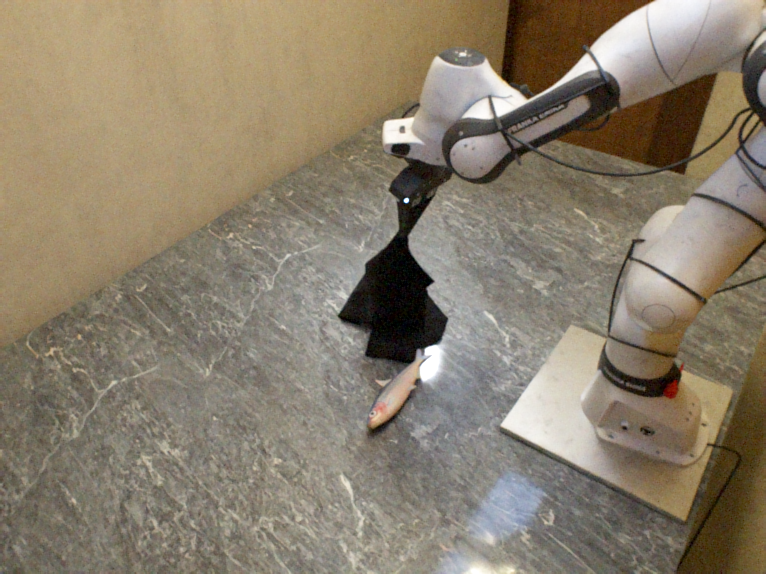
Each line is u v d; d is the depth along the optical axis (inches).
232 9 61.01
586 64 31.57
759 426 86.78
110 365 50.79
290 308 55.93
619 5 101.90
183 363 50.88
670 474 41.88
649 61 30.44
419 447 44.40
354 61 79.59
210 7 58.84
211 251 62.64
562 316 54.80
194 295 57.43
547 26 110.45
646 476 41.78
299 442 44.83
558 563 37.87
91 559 38.33
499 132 33.95
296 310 55.72
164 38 56.02
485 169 35.26
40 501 41.40
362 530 39.62
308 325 54.21
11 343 52.84
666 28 29.57
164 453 44.21
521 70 117.63
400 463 43.40
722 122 99.49
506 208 68.21
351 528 39.73
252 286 58.35
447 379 49.30
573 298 56.63
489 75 36.75
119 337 53.28
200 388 48.82
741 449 83.91
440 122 38.59
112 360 51.21
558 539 39.04
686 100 100.24
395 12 82.99
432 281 49.17
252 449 44.40
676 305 33.73
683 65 30.02
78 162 53.52
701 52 29.34
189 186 64.63
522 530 39.52
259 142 70.75
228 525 39.97
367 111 85.90
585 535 39.23
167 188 62.38
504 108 36.27
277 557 38.32
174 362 50.98
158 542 39.13
